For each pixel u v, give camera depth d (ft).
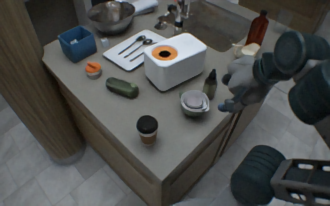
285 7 6.860
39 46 3.202
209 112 2.645
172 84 2.780
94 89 2.837
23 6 2.669
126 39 3.609
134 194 4.807
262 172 1.465
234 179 1.608
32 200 4.529
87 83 2.906
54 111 3.905
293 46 0.963
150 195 3.531
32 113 3.575
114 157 3.848
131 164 3.060
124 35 3.690
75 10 7.489
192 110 2.414
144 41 3.497
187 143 2.359
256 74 1.299
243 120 4.357
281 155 1.558
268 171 1.471
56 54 3.324
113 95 2.777
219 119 2.581
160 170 2.148
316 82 0.848
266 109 6.567
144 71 3.090
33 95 3.349
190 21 4.951
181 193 4.166
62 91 3.932
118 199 4.713
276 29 4.081
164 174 2.122
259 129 6.072
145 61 2.729
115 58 3.237
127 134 2.408
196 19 5.088
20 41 2.728
